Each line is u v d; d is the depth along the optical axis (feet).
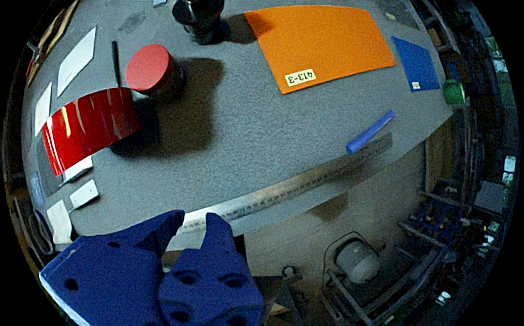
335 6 0.683
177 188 0.655
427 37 0.935
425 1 1.621
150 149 0.620
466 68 2.804
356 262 3.177
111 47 0.491
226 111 0.663
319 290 4.344
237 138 0.680
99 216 0.577
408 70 0.821
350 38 0.714
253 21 0.625
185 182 0.659
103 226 0.584
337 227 4.116
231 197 0.697
